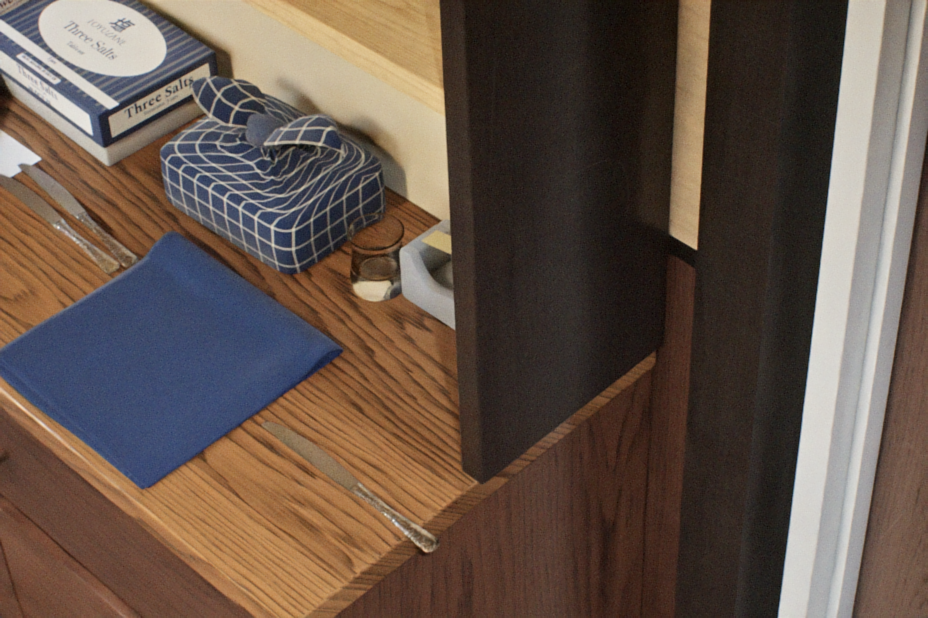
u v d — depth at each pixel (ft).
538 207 4.775
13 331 5.690
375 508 5.147
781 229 5.037
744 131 4.880
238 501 5.188
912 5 4.563
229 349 5.589
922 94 4.740
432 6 4.728
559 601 5.938
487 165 4.539
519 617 5.796
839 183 4.882
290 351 5.545
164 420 5.393
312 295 5.763
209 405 5.430
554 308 5.046
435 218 5.998
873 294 5.168
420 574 5.261
